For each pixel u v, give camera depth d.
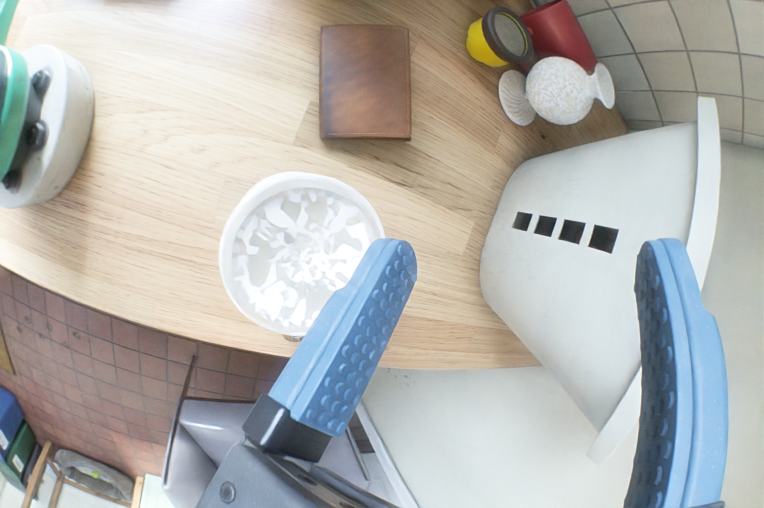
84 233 0.154
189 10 0.133
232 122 0.185
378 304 0.071
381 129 0.209
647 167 0.124
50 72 0.068
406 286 0.082
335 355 0.058
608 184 0.160
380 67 0.191
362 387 0.066
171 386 1.074
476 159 0.275
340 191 0.110
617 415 0.099
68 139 0.107
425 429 0.789
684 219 0.093
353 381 0.062
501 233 0.283
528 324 0.225
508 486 0.460
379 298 0.070
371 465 1.611
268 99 0.189
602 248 0.204
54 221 0.135
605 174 0.164
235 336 0.236
